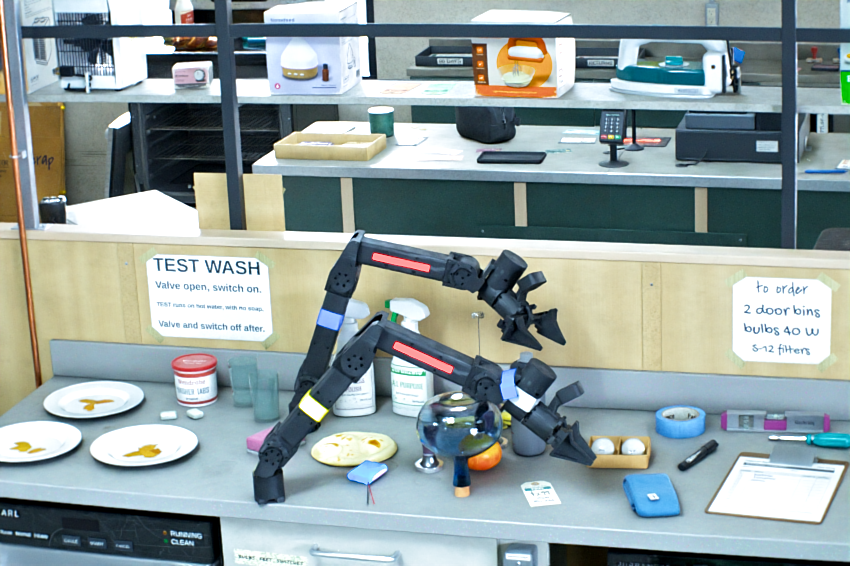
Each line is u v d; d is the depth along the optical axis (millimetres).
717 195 6199
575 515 3674
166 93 4429
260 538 3849
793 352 4079
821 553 3505
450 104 4232
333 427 4176
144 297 4466
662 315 4137
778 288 4047
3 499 4006
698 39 4015
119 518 3919
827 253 4036
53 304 4540
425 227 6506
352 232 6577
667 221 6270
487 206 6424
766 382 4093
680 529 3587
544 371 3662
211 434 4164
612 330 4178
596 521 3642
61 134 9075
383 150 6674
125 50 4469
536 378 3652
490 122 6653
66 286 4515
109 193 8312
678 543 3577
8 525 4003
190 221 6040
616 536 3607
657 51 8250
